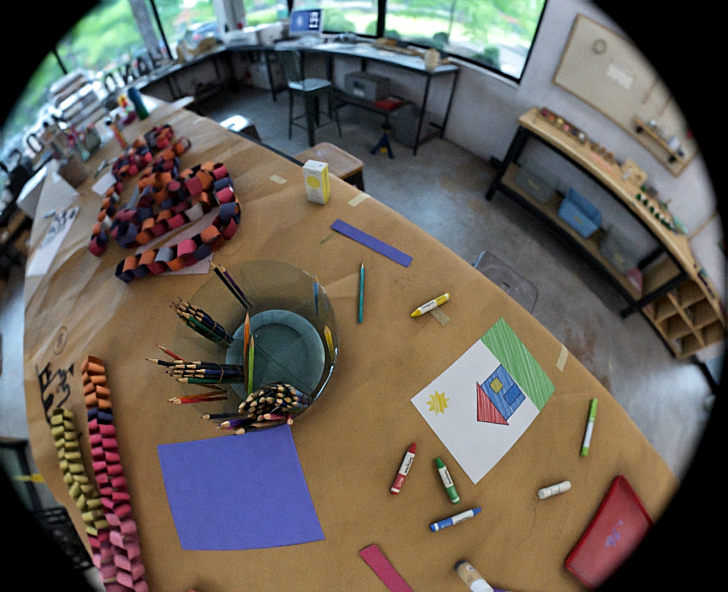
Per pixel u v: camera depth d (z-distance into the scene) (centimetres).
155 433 39.0
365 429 41.0
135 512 30.3
